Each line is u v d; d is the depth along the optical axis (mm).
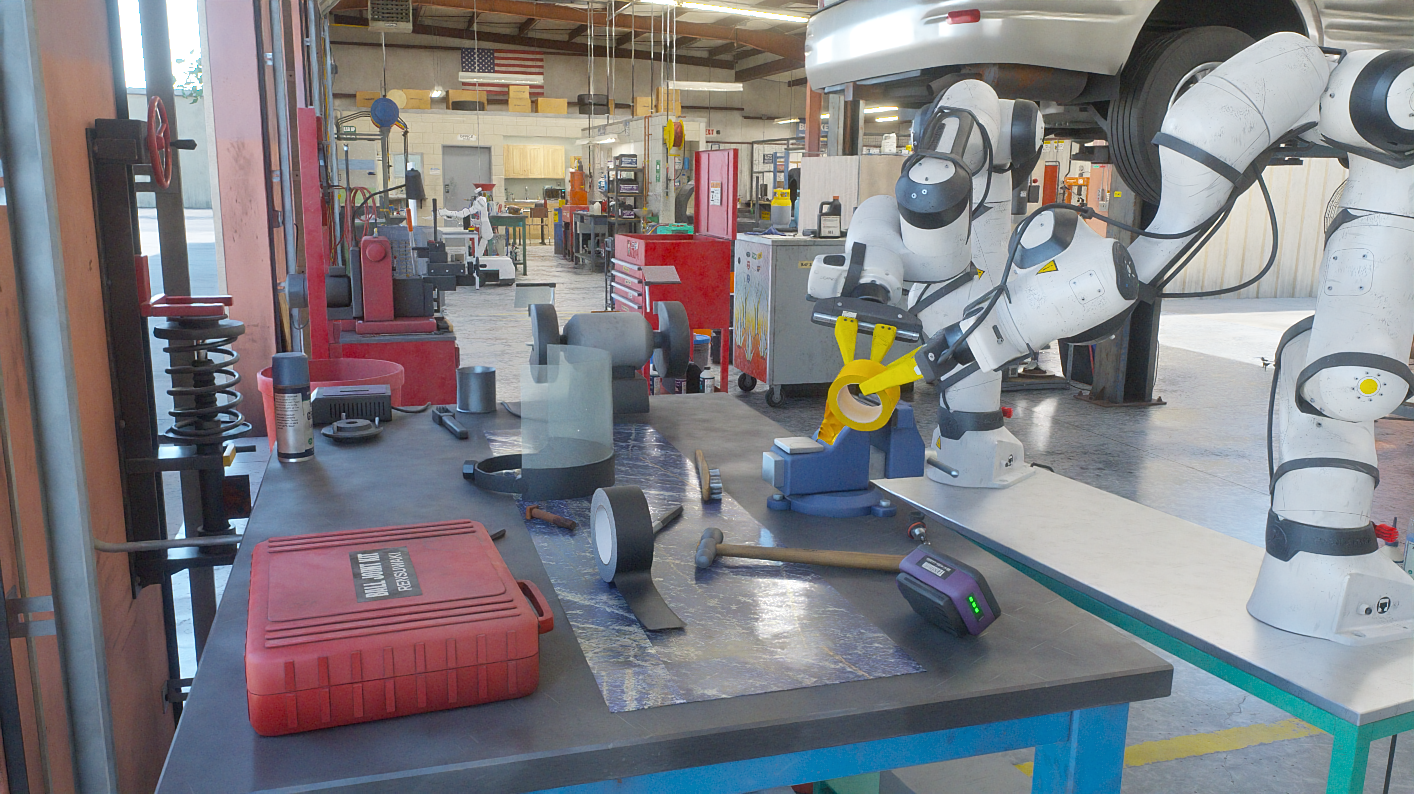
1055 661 1227
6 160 1449
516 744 1030
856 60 4880
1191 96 1255
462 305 12567
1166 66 4256
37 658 1711
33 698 1668
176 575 4046
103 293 2230
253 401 6136
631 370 2503
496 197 22747
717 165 6554
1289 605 1387
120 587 2267
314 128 5329
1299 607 1379
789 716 1092
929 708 1134
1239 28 4716
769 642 1264
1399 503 5219
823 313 1480
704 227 6840
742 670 1191
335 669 1038
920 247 1517
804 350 7084
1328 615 1360
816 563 1503
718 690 1143
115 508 2257
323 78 15397
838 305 1472
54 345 1514
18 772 1555
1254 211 14463
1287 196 14553
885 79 4742
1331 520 1352
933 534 1663
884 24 4591
